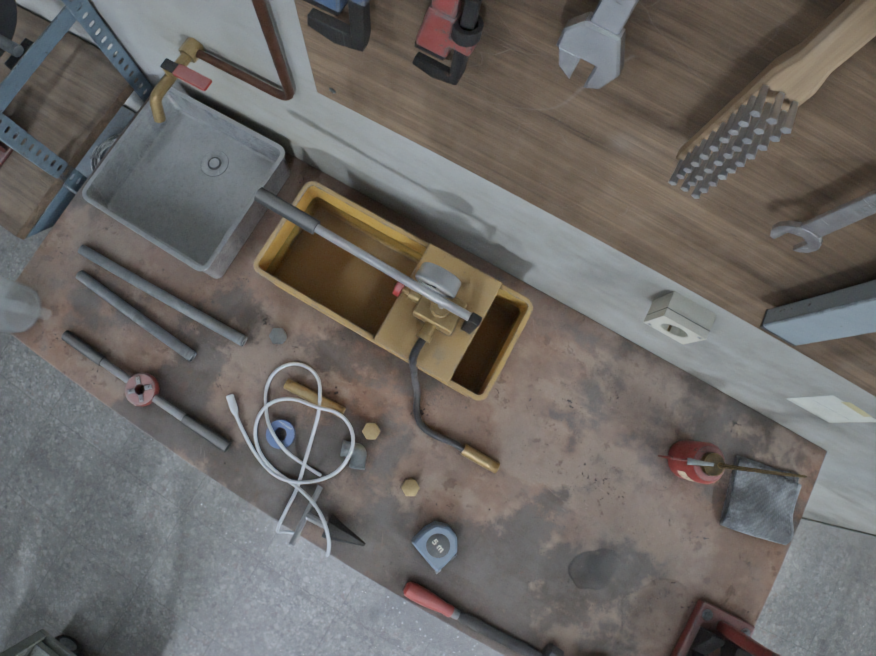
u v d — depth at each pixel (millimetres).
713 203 501
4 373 1875
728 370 905
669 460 980
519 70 487
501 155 645
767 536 930
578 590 931
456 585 937
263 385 1030
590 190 605
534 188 673
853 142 347
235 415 1006
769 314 578
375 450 999
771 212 464
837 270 477
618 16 338
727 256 567
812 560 1690
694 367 985
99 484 1779
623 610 920
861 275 462
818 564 1685
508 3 420
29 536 1729
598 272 842
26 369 1879
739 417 1006
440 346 901
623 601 925
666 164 490
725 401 1015
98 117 1135
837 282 493
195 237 1092
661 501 969
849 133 343
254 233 1107
